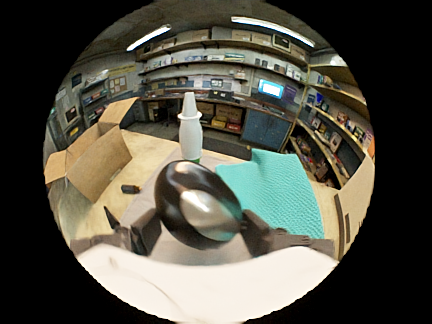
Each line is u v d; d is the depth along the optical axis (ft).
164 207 0.206
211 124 7.324
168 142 1.186
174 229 0.187
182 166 0.305
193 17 1.662
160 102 7.721
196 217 0.185
